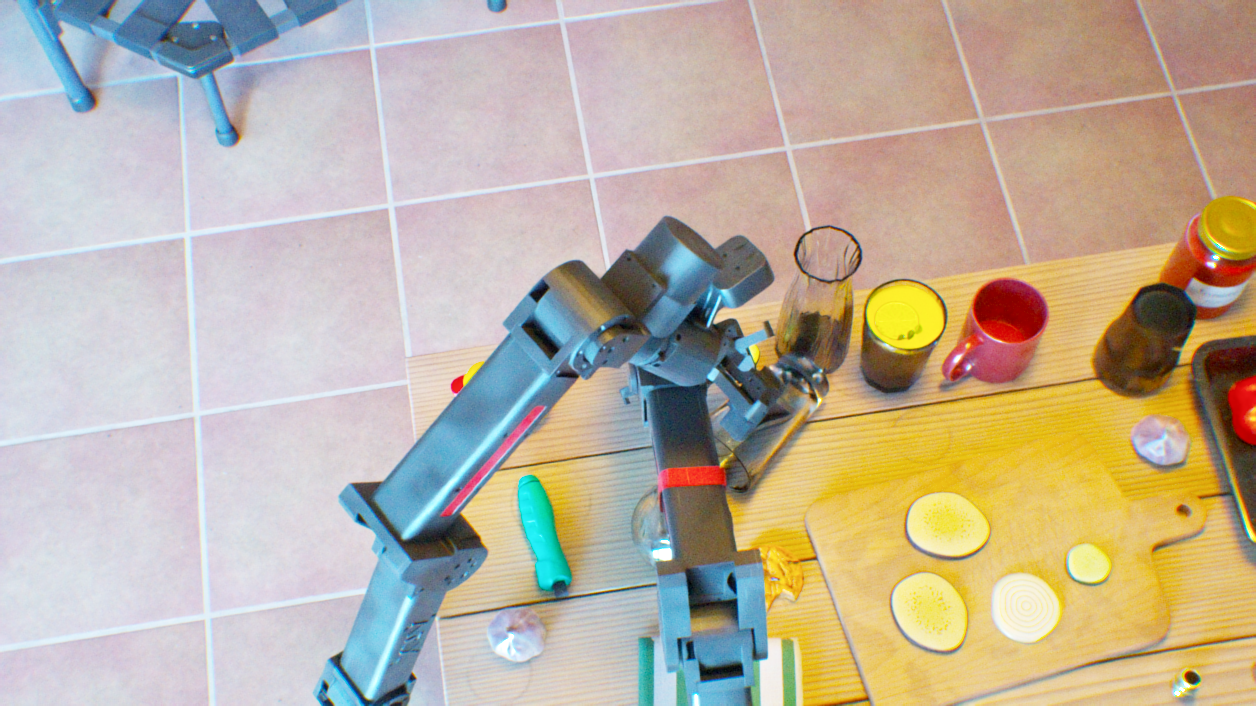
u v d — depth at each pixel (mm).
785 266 2833
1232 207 1707
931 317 1682
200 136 2973
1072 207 2878
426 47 3056
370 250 2859
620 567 1686
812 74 3015
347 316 2801
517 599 1672
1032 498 1694
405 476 1251
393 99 3003
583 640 1652
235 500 2651
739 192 2902
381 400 2728
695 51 3042
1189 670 1592
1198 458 1731
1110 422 1752
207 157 2952
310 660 2530
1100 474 1705
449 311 2802
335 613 2563
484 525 1709
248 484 2663
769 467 1734
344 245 2865
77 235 2882
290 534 2623
